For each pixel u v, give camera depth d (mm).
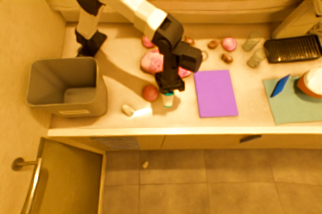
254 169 1597
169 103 671
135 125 748
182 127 751
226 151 1639
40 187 684
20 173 591
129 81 812
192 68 511
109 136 793
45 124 716
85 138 906
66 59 615
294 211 1511
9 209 571
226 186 1546
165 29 459
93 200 1278
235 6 776
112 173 1552
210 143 1195
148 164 1583
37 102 606
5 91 537
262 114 780
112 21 906
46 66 640
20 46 600
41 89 632
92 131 735
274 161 1625
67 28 892
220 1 750
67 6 764
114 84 805
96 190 1346
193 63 502
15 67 574
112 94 789
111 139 804
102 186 1473
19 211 604
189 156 1616
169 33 458
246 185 1554
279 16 913
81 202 1064
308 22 821
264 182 1567
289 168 1610
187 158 1609
